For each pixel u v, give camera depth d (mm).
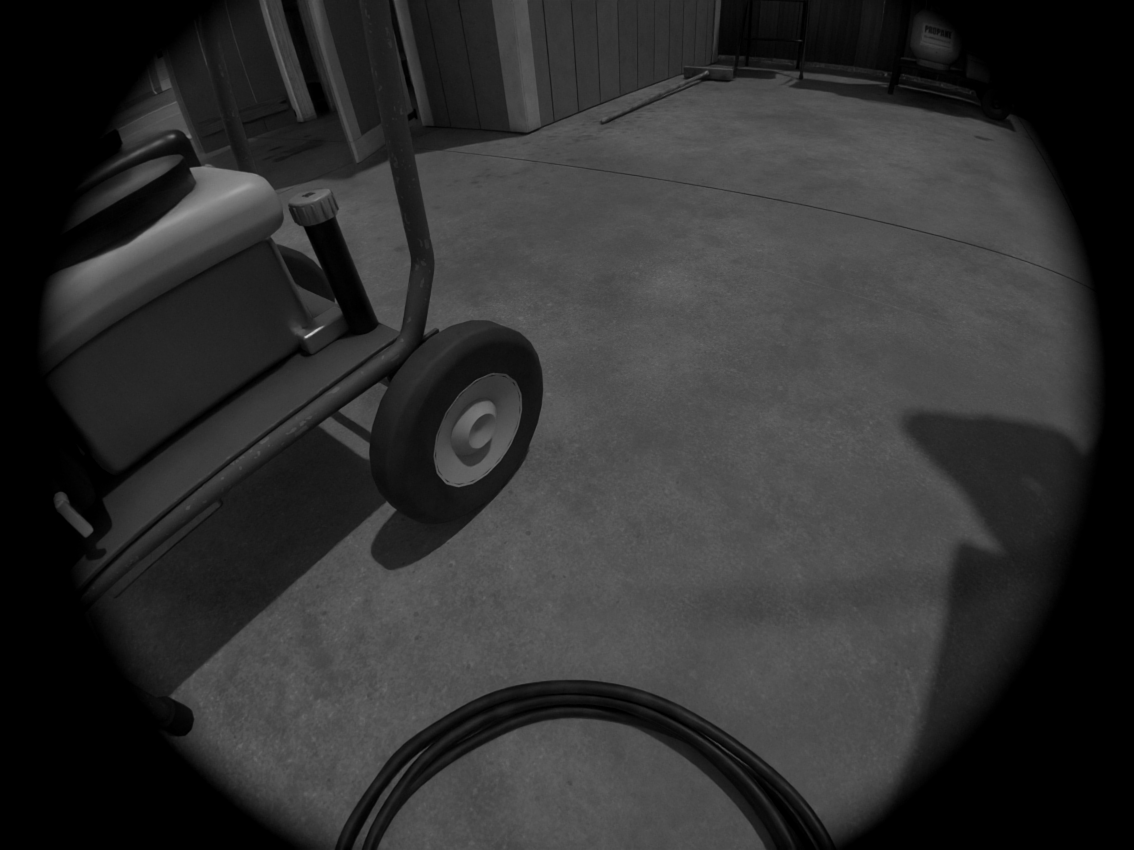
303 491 650
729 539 550
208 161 2420
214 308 399
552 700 416
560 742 410
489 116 2007
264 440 408
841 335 810
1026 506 529
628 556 545
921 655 428
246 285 416
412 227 450
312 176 1830
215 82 529
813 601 485
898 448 622
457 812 370
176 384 391
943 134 1745
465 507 564
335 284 461
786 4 2869
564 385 771
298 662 475
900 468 597
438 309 974
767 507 576
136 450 376
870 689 413
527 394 593
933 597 469
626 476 628
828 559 518
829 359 767
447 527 592
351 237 1300
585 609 504
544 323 906
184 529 455
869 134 1724
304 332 476
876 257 1003
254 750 406
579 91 2125
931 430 638
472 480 562
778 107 2084
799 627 467
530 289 1004
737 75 2774
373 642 490
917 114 1994
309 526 606
